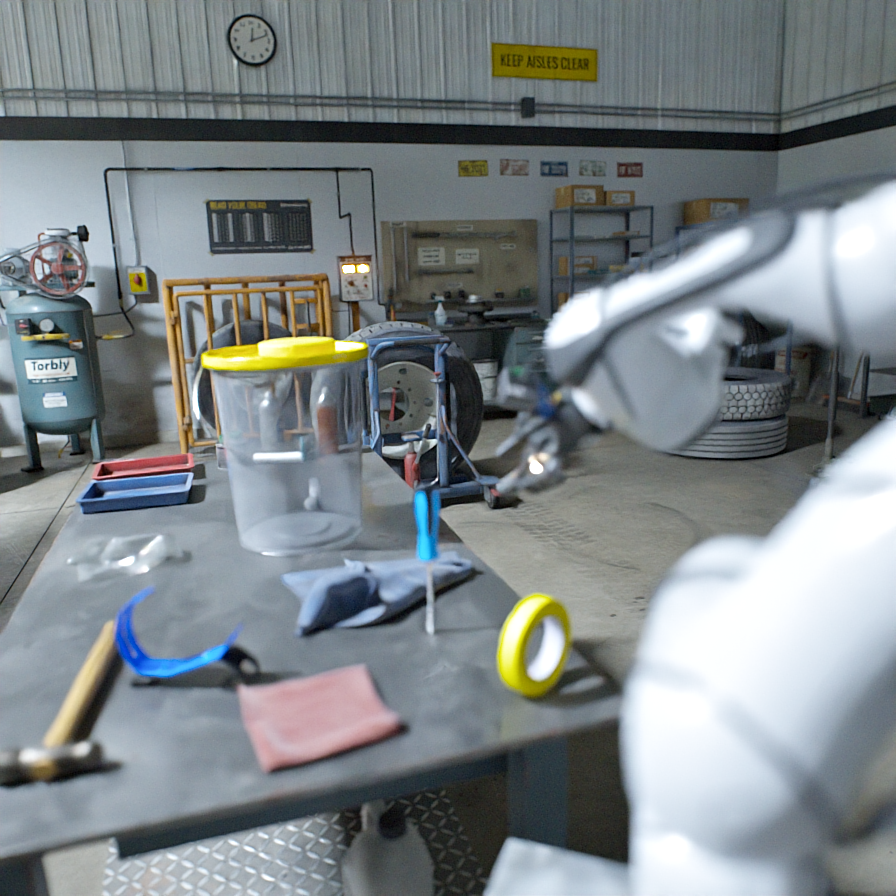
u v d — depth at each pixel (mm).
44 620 1204
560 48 7115
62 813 757
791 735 330
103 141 6144
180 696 970
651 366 683
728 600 389
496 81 7020
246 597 1268
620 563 3611
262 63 6326
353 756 837
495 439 6375
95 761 816
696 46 7555
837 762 333
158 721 915
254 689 964
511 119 7135
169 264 6489
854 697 344
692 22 7490
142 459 2144
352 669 1010
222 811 765
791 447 5742
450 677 995
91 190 6191
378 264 7036
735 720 335
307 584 1309
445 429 4489
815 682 344
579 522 4216
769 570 384
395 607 1169
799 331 8078
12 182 6006
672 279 617
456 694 954
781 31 7807
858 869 1731
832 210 552
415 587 1214
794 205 579
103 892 1364
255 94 6380
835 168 7383
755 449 5381
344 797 1018
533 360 829
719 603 392
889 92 6707
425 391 4816
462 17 6808
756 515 4224
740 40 7666
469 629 1127
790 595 369
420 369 4613
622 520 4224
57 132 6012
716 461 5412
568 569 3562
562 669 1005
